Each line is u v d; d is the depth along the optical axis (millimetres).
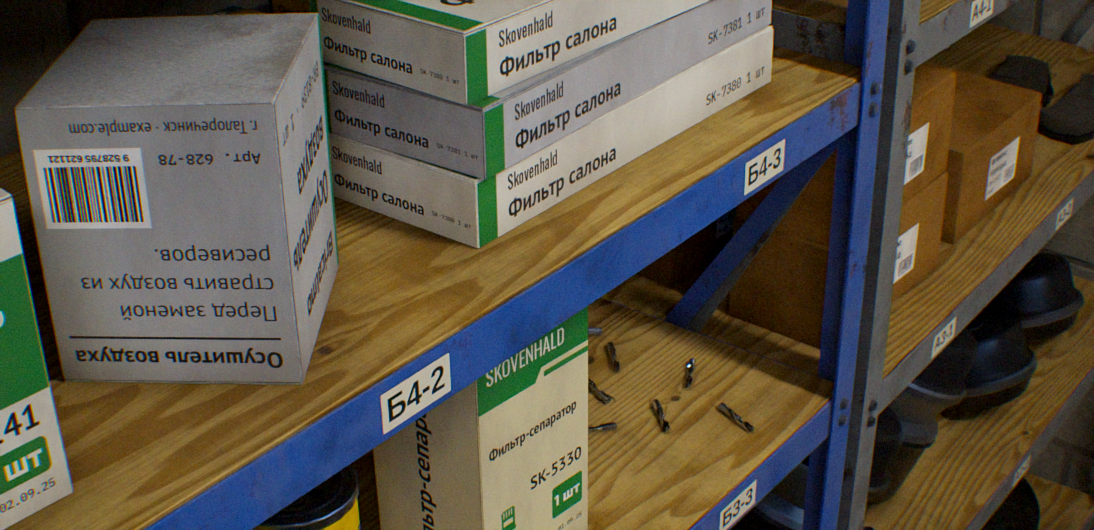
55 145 808
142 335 867
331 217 979
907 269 1729
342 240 1045
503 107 998
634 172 1139
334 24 1039
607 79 1094
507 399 1125
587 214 1077
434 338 929
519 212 1057
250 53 862
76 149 809
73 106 797
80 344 871
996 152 1880
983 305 1792
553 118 1051
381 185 1067
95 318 862
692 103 1205
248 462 818
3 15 1161
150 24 914
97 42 888
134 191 821
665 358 1546
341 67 1052
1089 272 2717
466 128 996
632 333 1590
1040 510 2808
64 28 1216
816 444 1476
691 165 1150
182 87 817
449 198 1028
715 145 1183
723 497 1342
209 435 836
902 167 1436
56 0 1200
